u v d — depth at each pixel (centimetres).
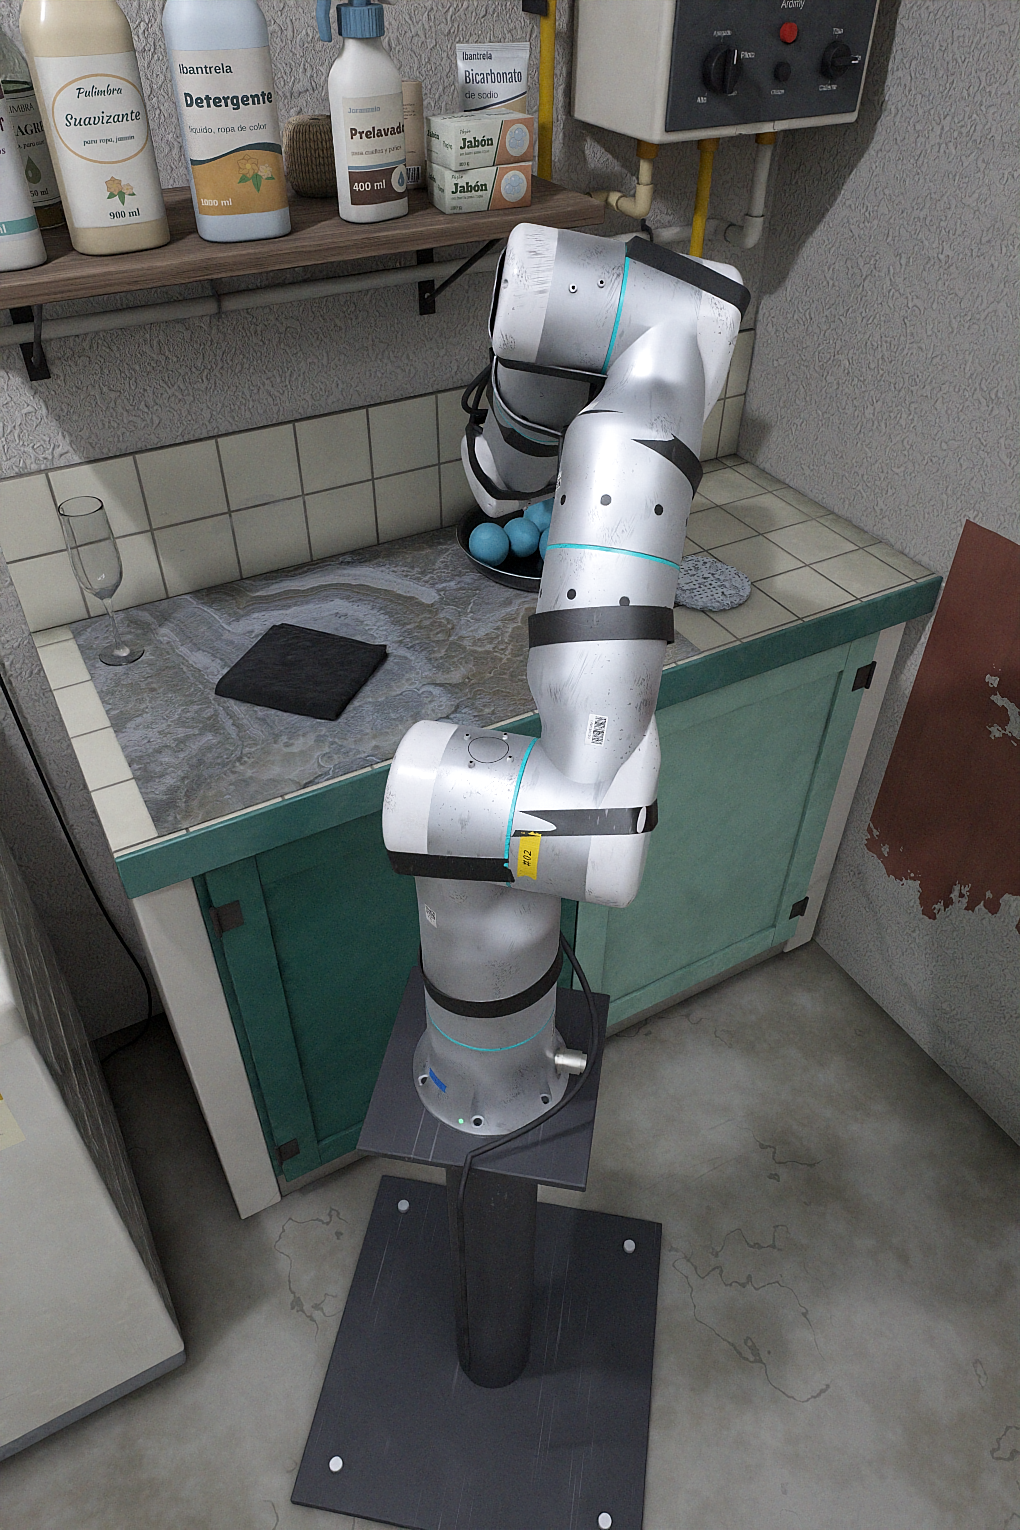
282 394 142.9
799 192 158.4
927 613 160.4
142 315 125.9
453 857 79.2
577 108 137.5
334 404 147.4
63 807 163.9
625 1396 150.7
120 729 127.7
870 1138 182.8
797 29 126.6
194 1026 137.8
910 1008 196.3
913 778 176.3
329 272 136.6
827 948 213.6
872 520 166.3
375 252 108.0
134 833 114.4
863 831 192.1
